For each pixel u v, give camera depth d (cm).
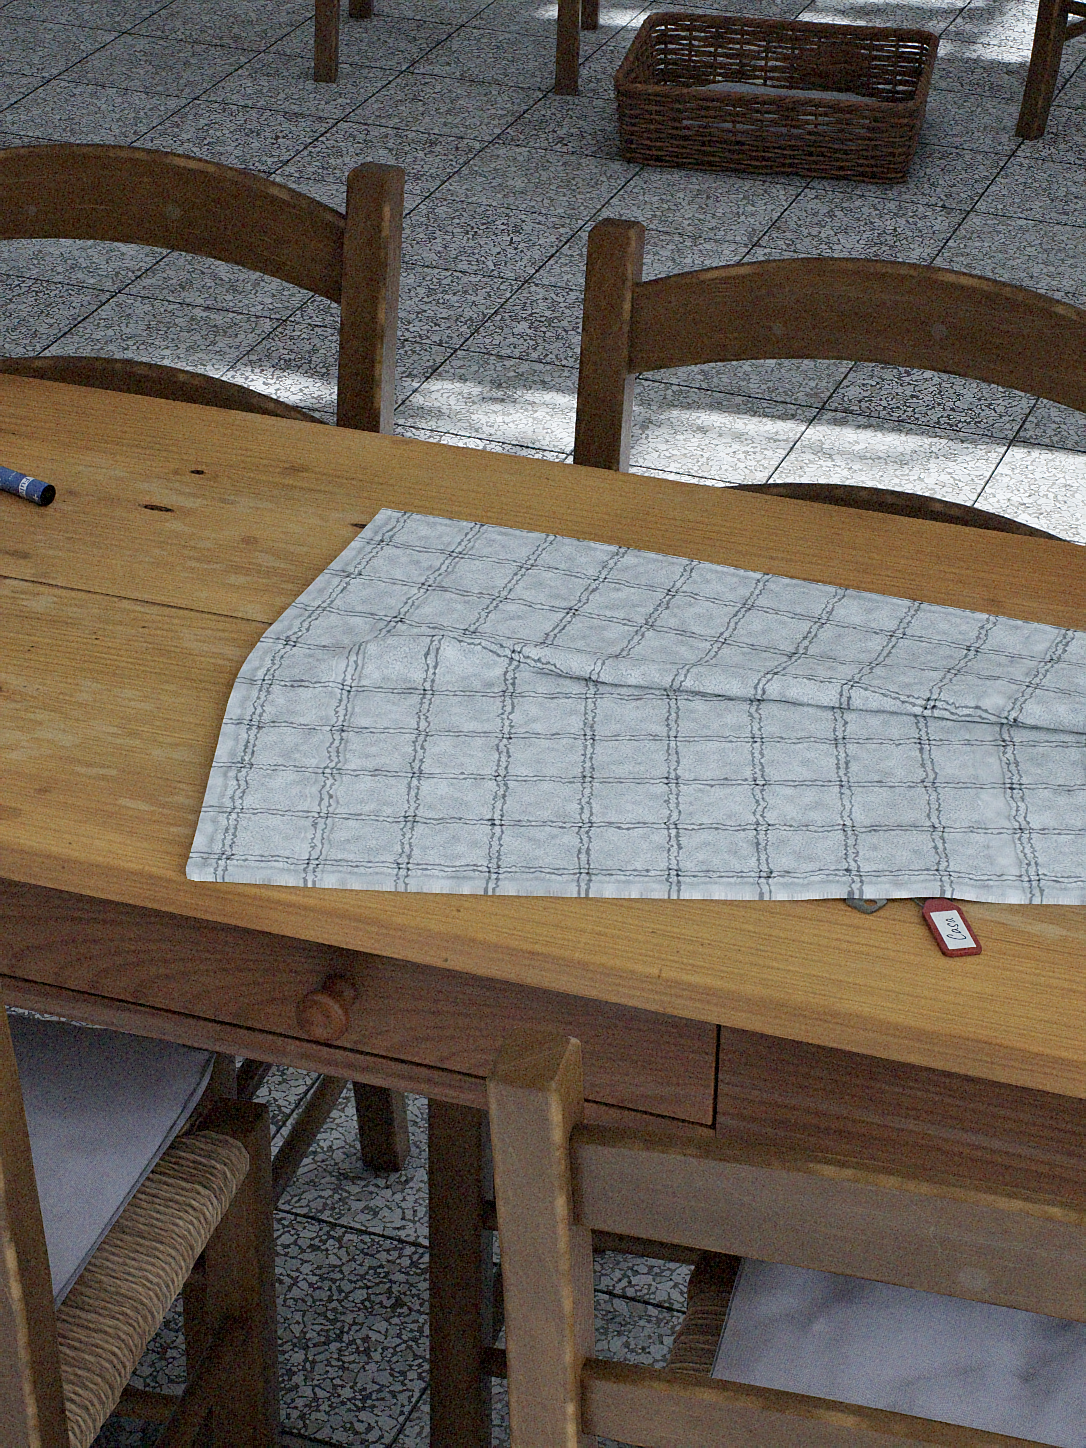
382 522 222.7
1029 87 515.0
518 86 535.1
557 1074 149.4
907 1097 180.6
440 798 192.0
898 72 523.9
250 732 198.3
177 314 453.1
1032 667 205.5
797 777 194.6
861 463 415.1
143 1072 216.0
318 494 227.2
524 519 224.3
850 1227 147.8
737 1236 151.1
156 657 207.0
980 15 569.5
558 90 531.8
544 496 227.4
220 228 253.3
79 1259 201.8
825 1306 196.0
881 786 193.8
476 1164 227.7
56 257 470.1
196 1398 218.2
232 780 193.5
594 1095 187.6
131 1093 213.6
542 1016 186.2
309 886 184.4
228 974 192.2
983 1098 179.0
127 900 187.4
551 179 499.2
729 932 181.1
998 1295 147.7
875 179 498.9
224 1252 222.6
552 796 192.4
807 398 431.8
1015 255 475.4
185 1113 215.3
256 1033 193.6
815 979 177.3
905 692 200.8
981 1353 192.2
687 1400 159.7
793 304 238.0
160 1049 218.9
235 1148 217.0
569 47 529.8
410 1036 190.0
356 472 230.3
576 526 223.5
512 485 228.8
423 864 185.9
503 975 181.2
